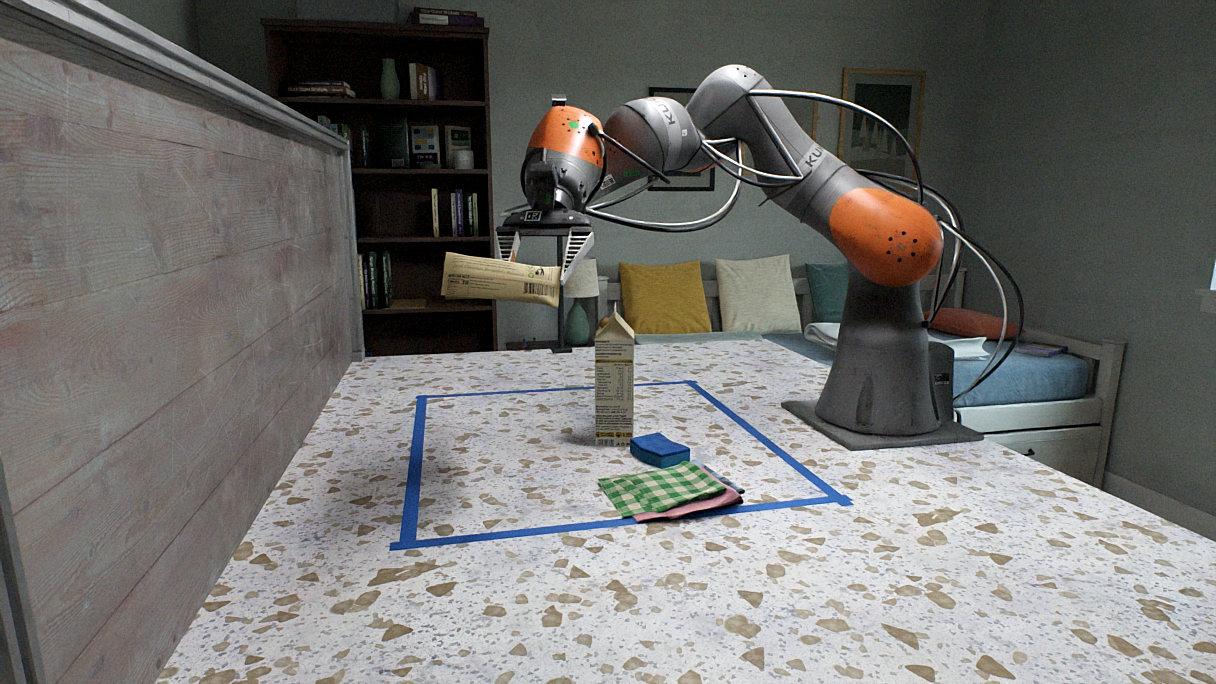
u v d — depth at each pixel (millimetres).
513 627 752
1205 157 2521
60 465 526
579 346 3177
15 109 490
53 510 515
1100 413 2897
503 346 3374
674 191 3382
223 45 2870
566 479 1148
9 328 474
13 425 473
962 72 3553
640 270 3302
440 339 3279
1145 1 2712
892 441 1287
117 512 610
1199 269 2561
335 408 1538
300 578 849
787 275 3435
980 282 3651
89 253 582
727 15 3256
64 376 537
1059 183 3143
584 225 1020
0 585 408
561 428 1402
